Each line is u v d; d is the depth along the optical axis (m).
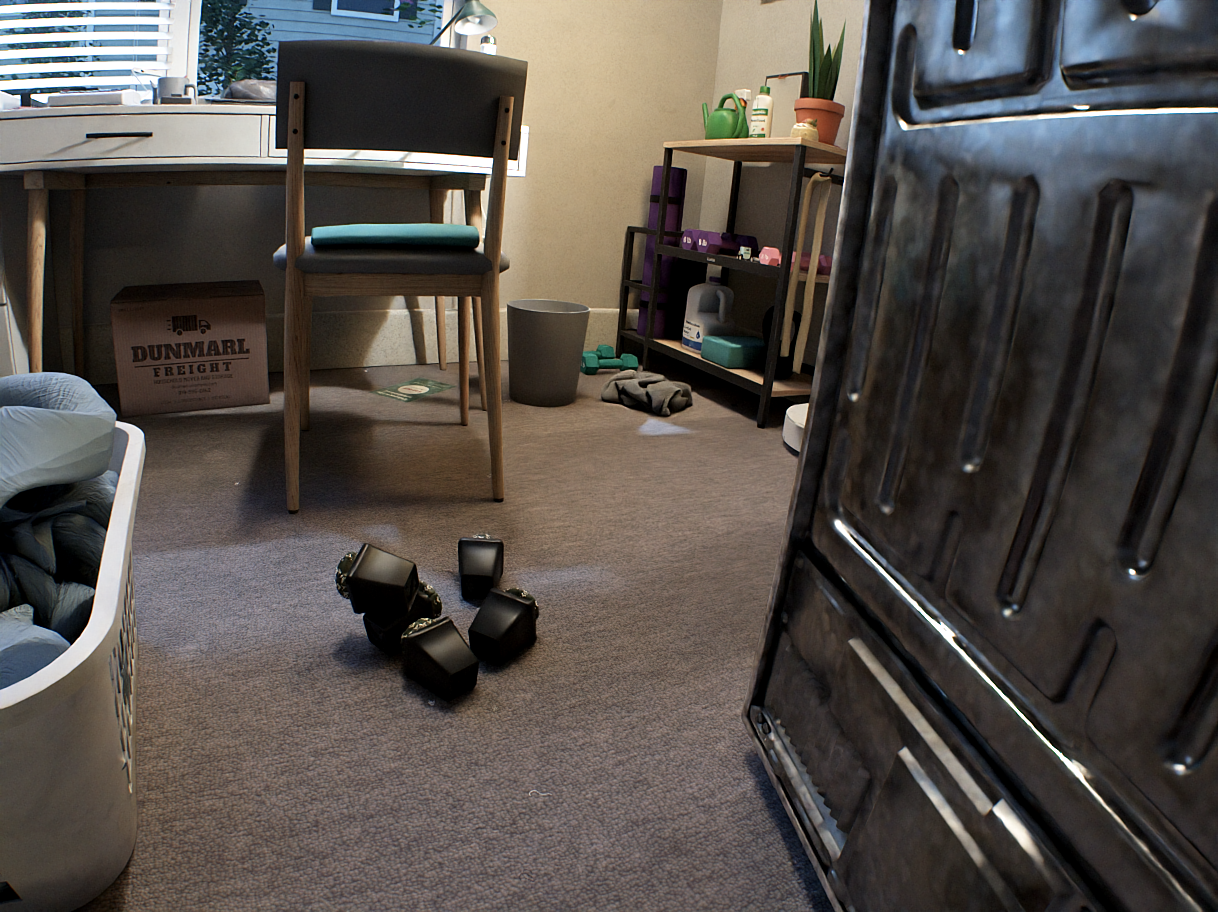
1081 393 0.308
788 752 0.618
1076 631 0.294
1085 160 0.287
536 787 0.639
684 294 2.458
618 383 1.969
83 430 0.541
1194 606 0.228
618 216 2.407
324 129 0.973
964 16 0.373
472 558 0.958
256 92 1.493
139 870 0.459
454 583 0.989
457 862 0.541
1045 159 0.315
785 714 0.633
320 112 0.959
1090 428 0.293
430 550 1.073
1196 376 0.239
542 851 0.565
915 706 0.432
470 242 1.150
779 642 0.658
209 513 1.091
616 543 1.163
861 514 0.510
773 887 0.541
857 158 0.517
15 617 0.430
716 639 0.918
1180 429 0.247
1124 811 0.254
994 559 0.360
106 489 0.602
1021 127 0.330
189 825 0.518
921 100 0.432
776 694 0.656
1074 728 0.298
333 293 1.101
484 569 0.944
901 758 0.415
